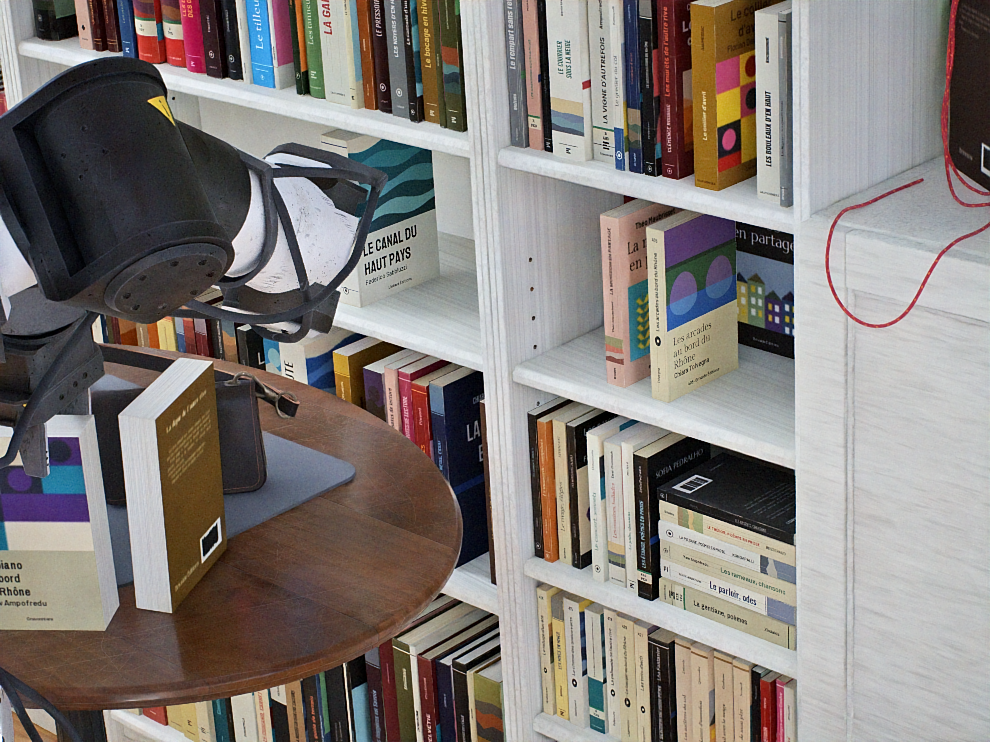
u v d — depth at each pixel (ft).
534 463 7.992
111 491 7.400
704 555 7.584
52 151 4.969
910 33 6.874
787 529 7.306
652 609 7.750
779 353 7.793
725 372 7.668
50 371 5.144
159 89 5.055
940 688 6.876
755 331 7.840
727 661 7.682
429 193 8.554
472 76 7.487
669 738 7.960
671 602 7.754
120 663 6.518
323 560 7.032
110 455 7.354
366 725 9.278
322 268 5.599
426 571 6.928
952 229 6.510
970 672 6.775
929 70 6.994
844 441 6.801
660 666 7.873
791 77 6.708
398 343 8.206
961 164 6.962
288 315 5.471
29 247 4.929
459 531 7.177
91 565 6.622
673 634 7.870
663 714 7.940
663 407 7.449
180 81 8.597
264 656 6.508
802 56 6.539
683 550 7.644
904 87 6.916
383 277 8.479
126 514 7.379
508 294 7.738
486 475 8.252
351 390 8.665
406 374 8.382
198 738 10.076
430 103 7.821
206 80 8.533
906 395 6.612
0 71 9.954
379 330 8.262
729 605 7.568
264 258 5.338
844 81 6.682
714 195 6.985
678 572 7.705
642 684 7.981
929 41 6.958
